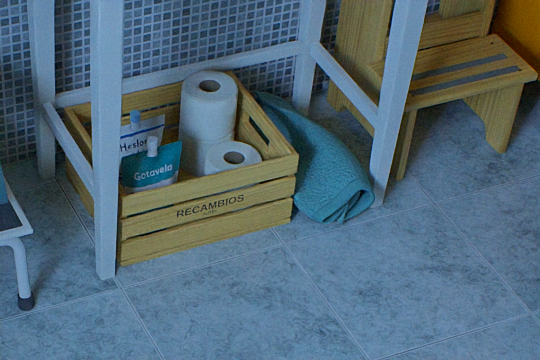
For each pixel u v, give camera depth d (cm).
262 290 252.1
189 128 265.3
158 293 250.8
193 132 265.3
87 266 255.5
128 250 253.1
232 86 262.9
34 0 242.1
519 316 249.1
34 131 273.0
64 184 272.3
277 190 258.0
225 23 273.3
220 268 256.1
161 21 266.6
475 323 247.5
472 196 273.0
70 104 263.2
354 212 264.4
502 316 249.0
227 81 263.7
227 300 250.0
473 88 264.9
